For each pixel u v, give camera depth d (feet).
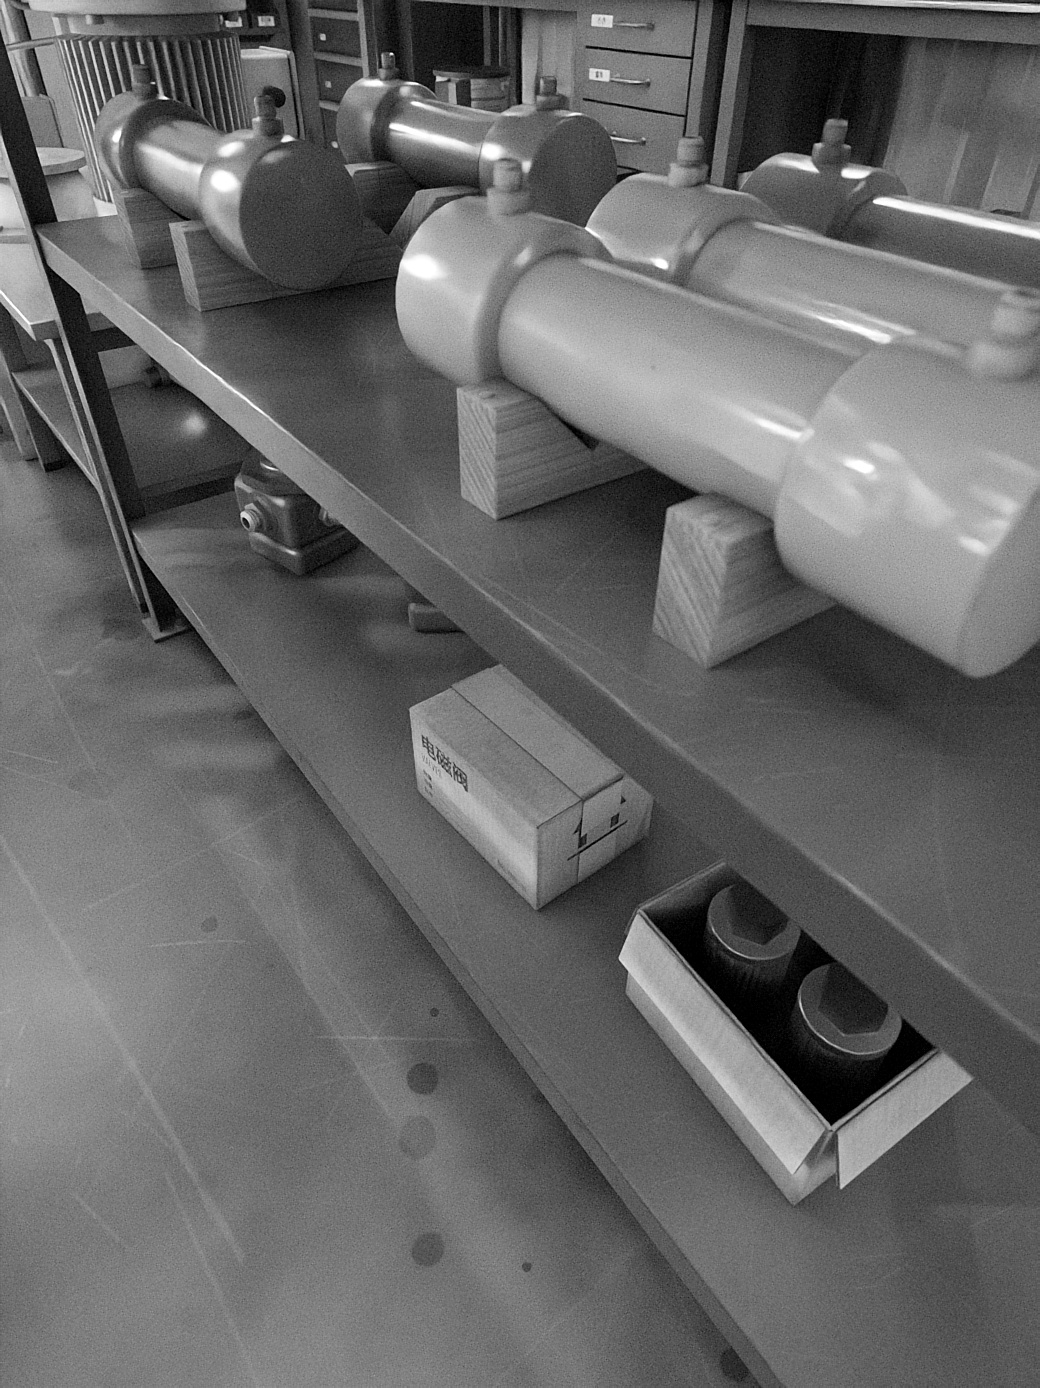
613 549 1.683
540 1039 2.379
